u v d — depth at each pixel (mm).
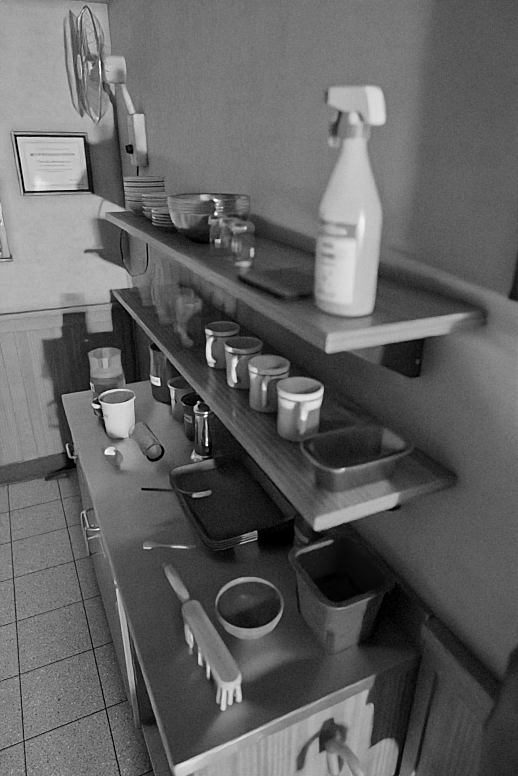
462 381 825
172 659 1004
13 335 2790
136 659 1555
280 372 1034
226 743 863
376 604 995
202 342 1456
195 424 1599
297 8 1058
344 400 1126
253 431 999
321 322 695
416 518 989
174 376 1993
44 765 1669
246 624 1070
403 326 697
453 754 989
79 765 1670
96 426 1843
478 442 816
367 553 1054
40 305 2810
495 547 820
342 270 694
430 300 802
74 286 2847
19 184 2538
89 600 2283
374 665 995
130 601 1132
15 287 2724
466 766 959
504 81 671
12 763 1673
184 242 1281
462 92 732
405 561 1044
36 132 2487
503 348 743
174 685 955
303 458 913
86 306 2877
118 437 1762
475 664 886
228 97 1421
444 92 761
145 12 1943
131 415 1759
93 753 1703
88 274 2855
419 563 1003
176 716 903
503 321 736
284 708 917
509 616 818
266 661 1002
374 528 1126
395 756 1161
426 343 884
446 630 949
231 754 895
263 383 1011
